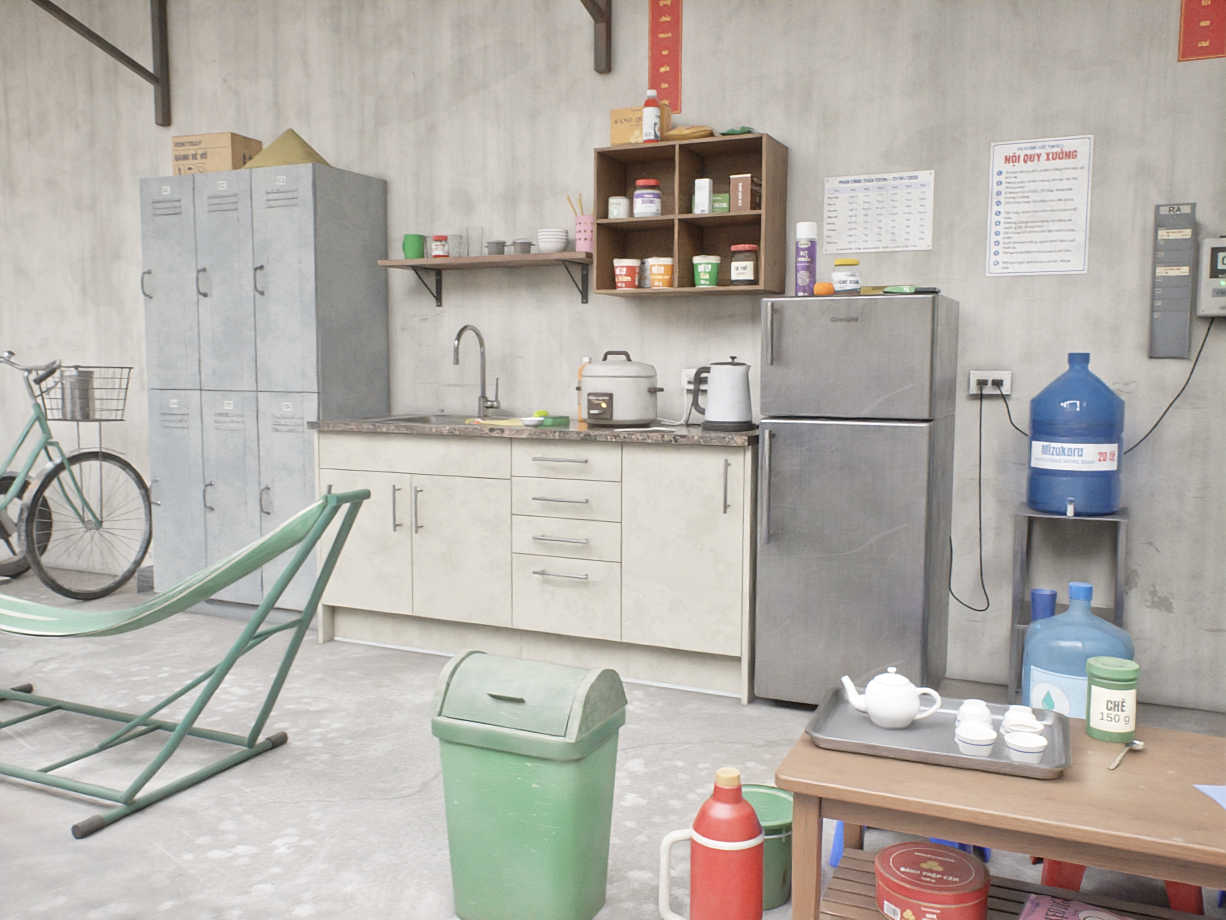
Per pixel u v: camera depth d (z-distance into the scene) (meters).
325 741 2.979
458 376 4.308
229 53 4.665
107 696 3.371
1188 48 3.141
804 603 3.168
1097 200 3.276
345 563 3.923
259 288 4.126
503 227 4.162
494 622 3.669
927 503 2.996
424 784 2.680
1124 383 3.287
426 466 3.734
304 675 3.599
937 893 1.737
